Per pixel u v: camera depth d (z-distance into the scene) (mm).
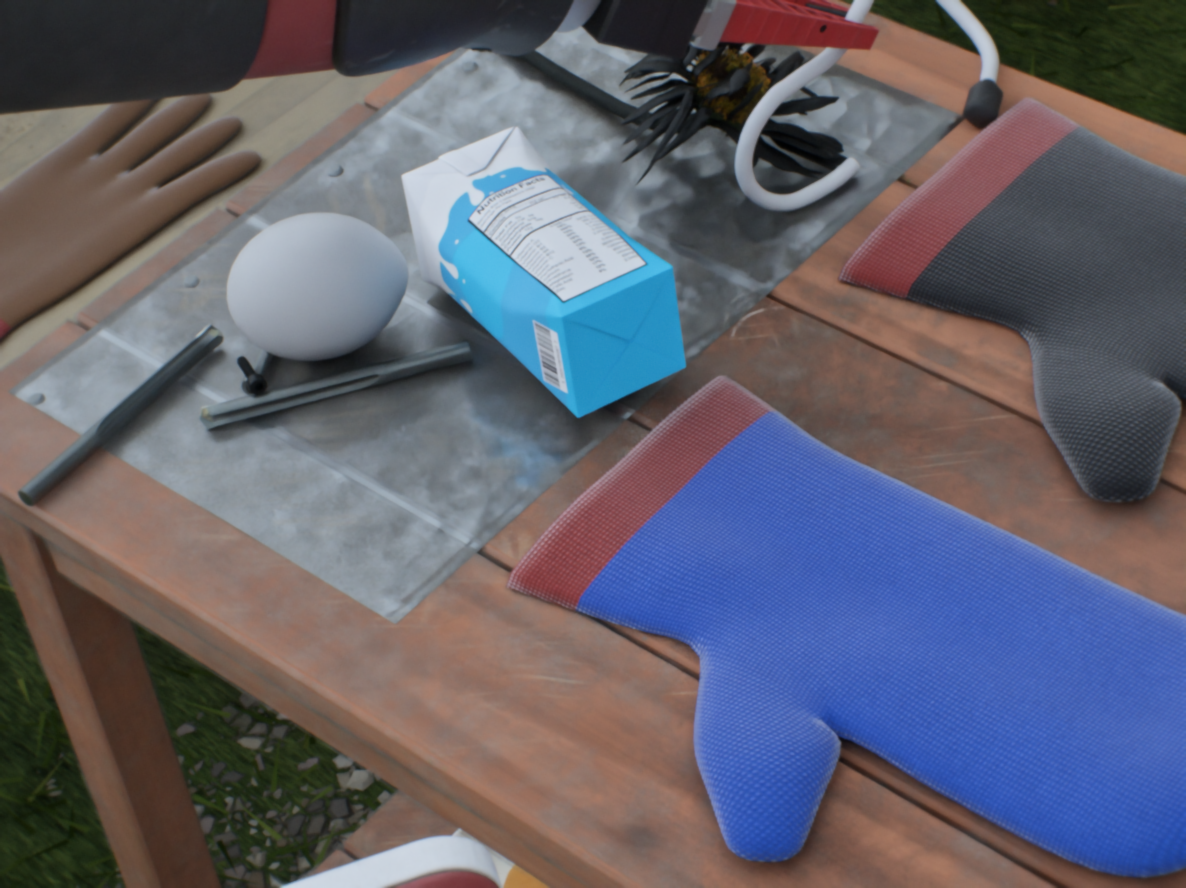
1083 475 1176
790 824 1068
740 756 1088
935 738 1092
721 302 1295
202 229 1377
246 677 1257
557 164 1378
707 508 1192
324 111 1796
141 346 1322
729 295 1297
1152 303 1245
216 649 1261
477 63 1441
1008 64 2455
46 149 1803
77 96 916
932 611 1137
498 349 1291
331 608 1190
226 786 2003
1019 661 1113
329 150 1407
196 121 1804
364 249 1262
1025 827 1061
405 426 1263
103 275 1710
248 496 1244
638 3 1181
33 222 1743
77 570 1317
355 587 1199
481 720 1140
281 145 1777
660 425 1230
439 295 1322
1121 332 1233
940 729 1094
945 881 1059
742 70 1318
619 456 1234
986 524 1172
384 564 1206
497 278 1234
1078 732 1082
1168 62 2430
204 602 1204
